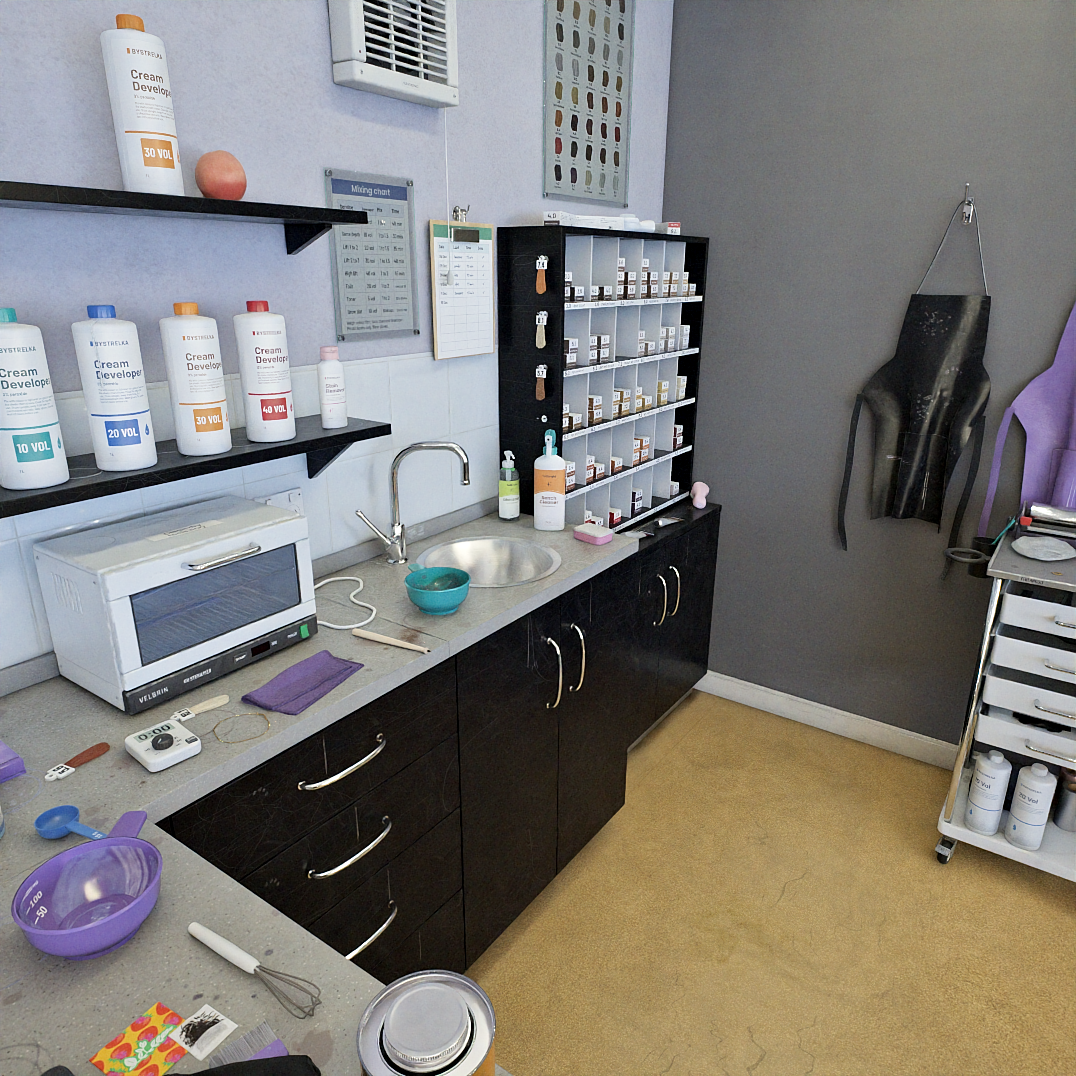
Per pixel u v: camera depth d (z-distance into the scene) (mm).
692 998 1772
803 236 2425
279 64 1429
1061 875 2008
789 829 2308
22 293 1168
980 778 2114
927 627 2523
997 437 2234
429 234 1810
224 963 769
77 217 1208
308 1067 660
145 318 1321
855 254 2355
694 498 2709
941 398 2297
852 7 2197
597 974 1829
